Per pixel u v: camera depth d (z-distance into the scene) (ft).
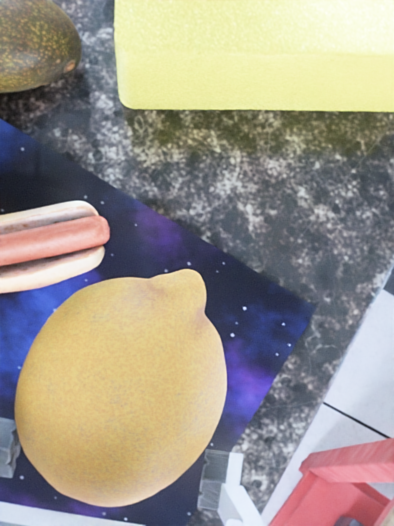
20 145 2.363
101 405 1.238
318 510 4.700
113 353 1.239
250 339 2.303
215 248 2.337
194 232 2.354
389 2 2.112
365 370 5.319
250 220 2.363
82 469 1.275
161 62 2.119
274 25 2.093
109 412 1.238
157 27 2.083
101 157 2.377
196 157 2.385
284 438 2.279
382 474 3.430
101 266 2.320
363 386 5.304
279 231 2.361
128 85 2.251
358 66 2.145
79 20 2.436
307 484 4.768
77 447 1.260
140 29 2.081
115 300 1.278
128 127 2.392
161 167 2.378
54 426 1.267
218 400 1.308
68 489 1.320
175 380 1.250
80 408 1.245
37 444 1.300
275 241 2.356
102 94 2.404
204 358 1.280
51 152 2.363
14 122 2.385
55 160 2.360
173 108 2.389
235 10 2.096
